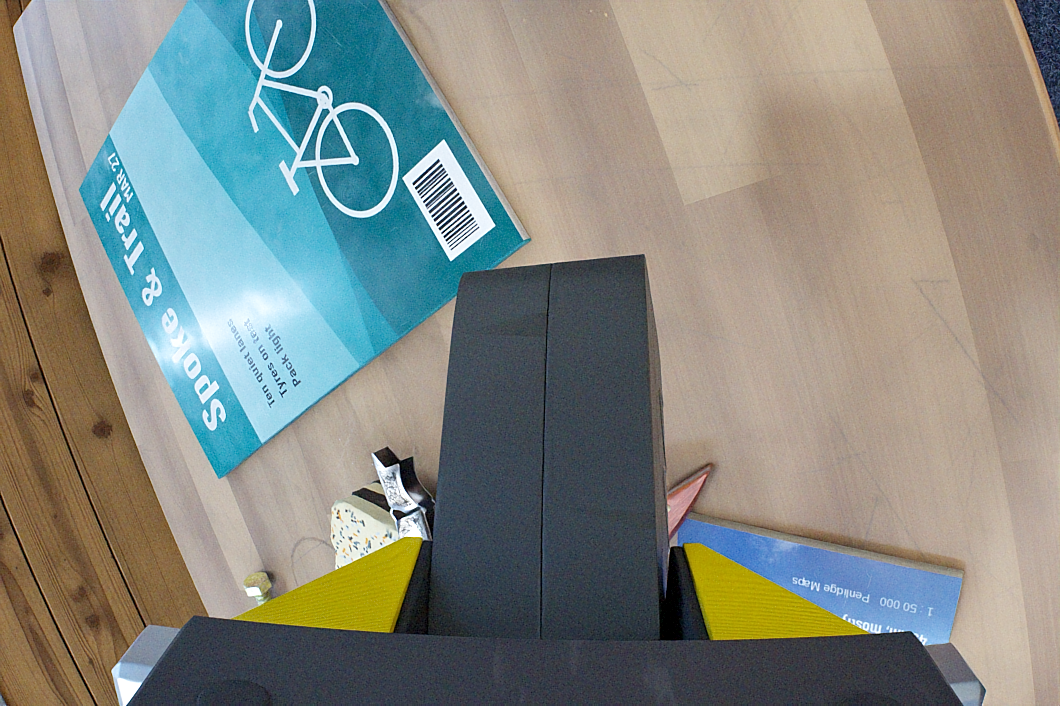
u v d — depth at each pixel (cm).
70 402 103.4
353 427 43.4
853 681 7.0
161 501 58.0
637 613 12.1
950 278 25.6
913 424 27.7
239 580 54.9
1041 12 78.6
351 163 37.7
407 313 38.4
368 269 38.9
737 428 31.5
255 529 51.7
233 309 45.6
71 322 105.5
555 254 33.8
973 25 22.8
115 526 104.9
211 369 48.4
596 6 29.7
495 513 13.2
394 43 34.5
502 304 15.5
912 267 26.3
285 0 37.2
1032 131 22.8
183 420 52.9
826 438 29.6
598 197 32.0
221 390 48.4
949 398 26.7
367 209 38.0
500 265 35.4
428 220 36.2
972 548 27.5
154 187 47.0
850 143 26.2
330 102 37.4
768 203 28.4
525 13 31.4
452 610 12.6
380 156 36.7
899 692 6.8
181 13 41.7
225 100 41.4
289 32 37.7
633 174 31.0
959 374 26.3
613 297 15.1
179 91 43.4
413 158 35.7
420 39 34.4
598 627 12.1
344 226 39.0
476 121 34.0
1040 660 26.8
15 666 89.6
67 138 52.7
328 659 7.4
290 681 7.0
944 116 24.3
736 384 31.1
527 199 33.8
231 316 45.9
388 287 38.6
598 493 13.1
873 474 29.0
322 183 39.1
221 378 48.1
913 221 25.8
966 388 26.3
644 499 12.9
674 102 29.2
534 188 33.5
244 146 41.5
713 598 11.8
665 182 30.3
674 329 31.9
